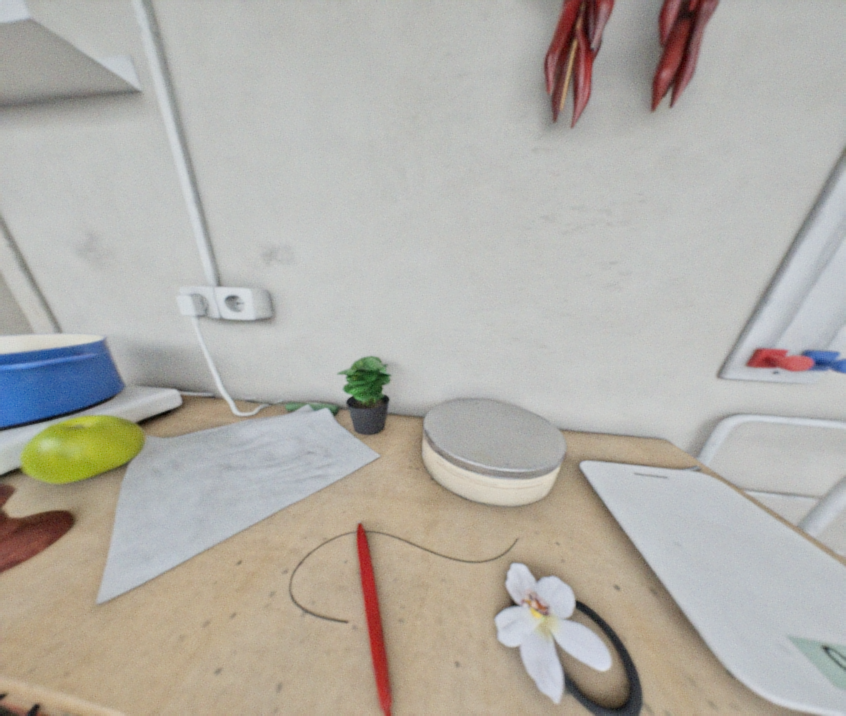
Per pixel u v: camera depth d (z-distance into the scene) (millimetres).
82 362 360
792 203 303
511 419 368
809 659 155
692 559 214
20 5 263
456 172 341
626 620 182
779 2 249
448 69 303
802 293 325
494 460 272
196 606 183
